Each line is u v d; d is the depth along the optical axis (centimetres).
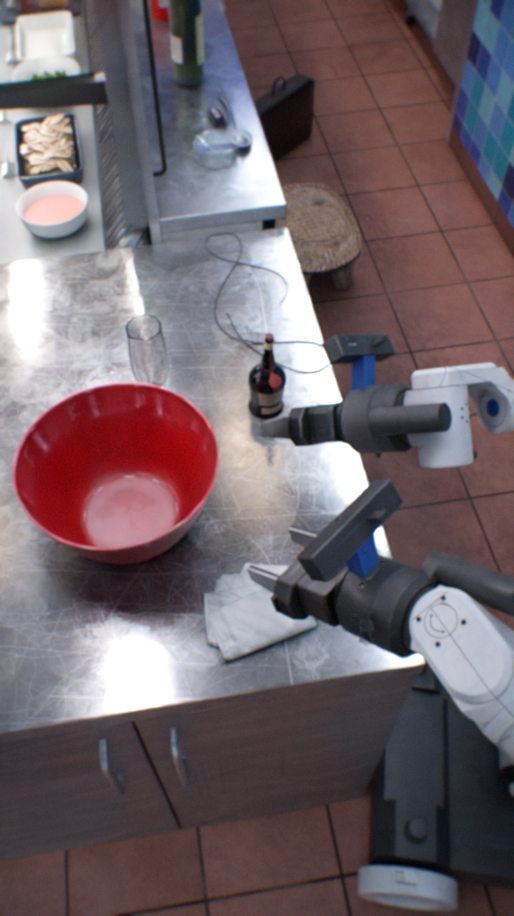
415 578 73.4
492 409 97.0
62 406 111.4
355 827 172.4
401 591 72.6
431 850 149.9
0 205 169.6
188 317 141.9
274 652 103.1
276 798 153.2
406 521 218.8
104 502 117.9
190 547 113.2
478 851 153.3
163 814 149.5
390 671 101.8
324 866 168.0
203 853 170.5
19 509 118.3
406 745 163.8
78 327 141.5
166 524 115.1
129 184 144.9
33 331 141.4
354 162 322.8
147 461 119.9
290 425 103.3
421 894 146.7
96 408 114.6
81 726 100.8
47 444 111.8
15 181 174.7
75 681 101.9
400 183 312.9
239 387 131.3
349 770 143.5
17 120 189.9
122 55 125.8
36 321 142.9
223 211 153.1
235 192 156.5
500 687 62.1
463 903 162.9
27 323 142.7
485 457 230.8
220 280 147.6
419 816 153.6
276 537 113.6
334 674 101.0
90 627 106.3
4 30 218.4
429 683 169.3
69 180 170.1
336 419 101.3
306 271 250.2
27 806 129.5
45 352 138.1
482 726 63.7
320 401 128.8
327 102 351.3
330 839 171.1
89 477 118.6
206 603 107.4
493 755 164.0
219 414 127.9
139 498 118.0
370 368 100.5
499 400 95.6
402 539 215.4
